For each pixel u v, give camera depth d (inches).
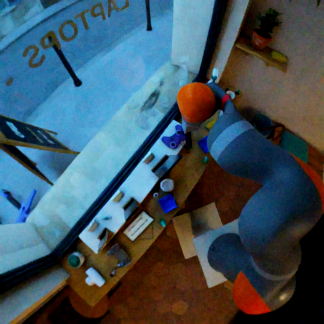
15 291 11.25
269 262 6.87
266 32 25.96
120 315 30.63
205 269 22.47
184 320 28.75
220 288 33.88
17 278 12.34
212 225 45.97
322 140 34.89
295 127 41.09
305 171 8.21
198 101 16.54
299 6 18.80
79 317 29.23
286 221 6.32
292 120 40.40
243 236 8.24
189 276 37.64
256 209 8.20
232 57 41.36
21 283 13.12
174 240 45.00
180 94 17.87
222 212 48.33
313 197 6.54
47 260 19.65
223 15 26.09
